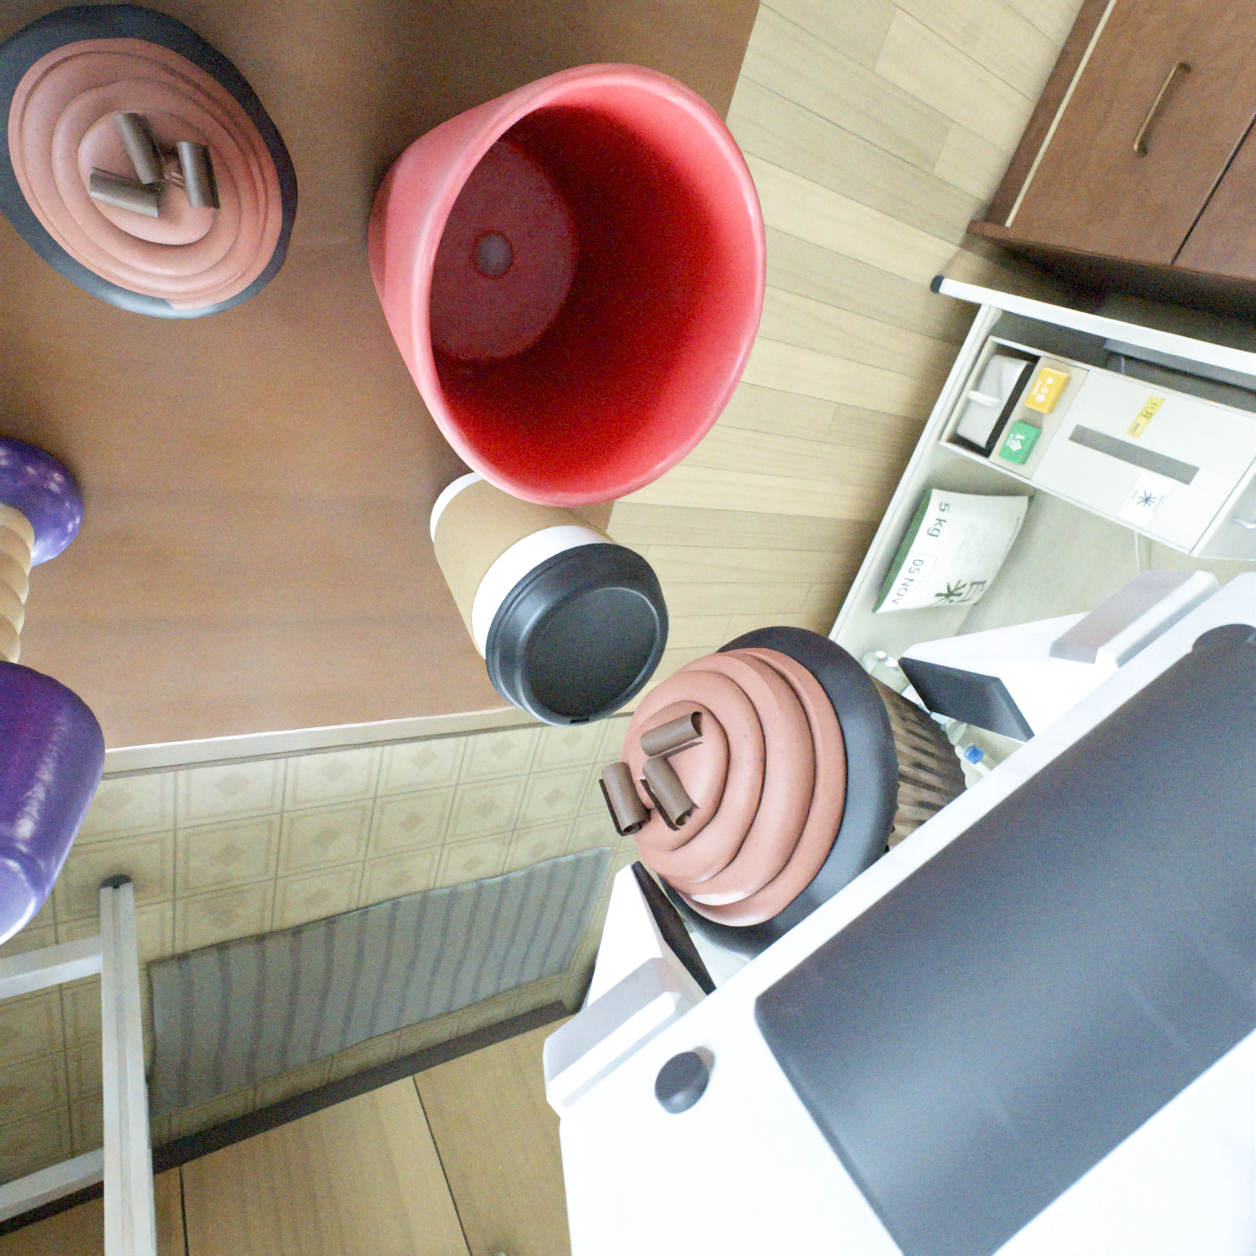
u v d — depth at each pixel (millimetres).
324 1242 1402
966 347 1305
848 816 131
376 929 1493
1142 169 1087
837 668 141
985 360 1294
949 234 1311
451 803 1427
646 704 153
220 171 173
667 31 260
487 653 241
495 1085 1730
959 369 1317
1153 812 57
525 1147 1635
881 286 1295
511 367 281
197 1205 1398
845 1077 54
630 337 261
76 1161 1257
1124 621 104
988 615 1756
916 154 1188
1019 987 54
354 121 229
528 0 235
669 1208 67
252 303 240
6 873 120
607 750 1582
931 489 1393
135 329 228
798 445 1396
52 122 162
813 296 1232
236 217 180
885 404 1457
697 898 142
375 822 1353
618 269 262
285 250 205
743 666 143
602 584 234
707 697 140
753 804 129
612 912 138
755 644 159
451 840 1482
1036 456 1223
